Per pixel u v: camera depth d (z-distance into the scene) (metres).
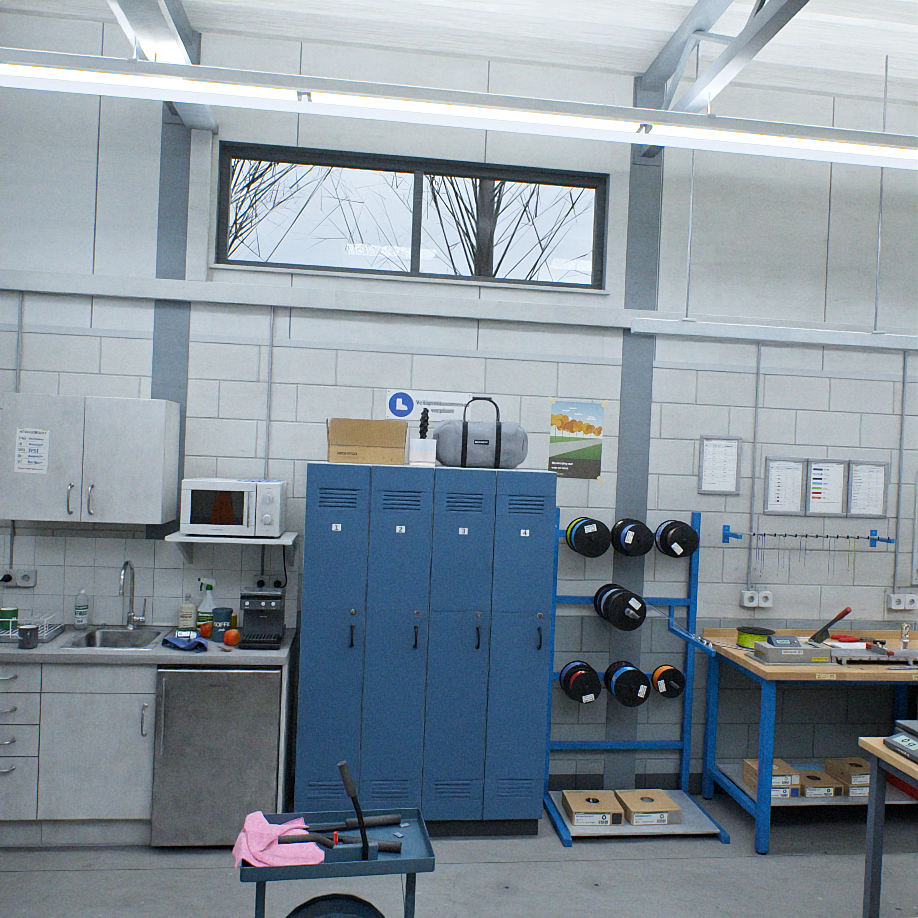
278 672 3.767
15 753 3.665
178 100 3.543
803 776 4.284
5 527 4.184
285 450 4.352
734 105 4.633
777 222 4.675
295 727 4.380
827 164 4.708
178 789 3.717
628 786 4.609
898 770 2.814
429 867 2.166
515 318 4.439
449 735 3.959
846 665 4.064
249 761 3.755
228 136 4.292
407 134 4.407
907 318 4.784
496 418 4.276
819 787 4.167
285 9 4.023
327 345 4.368
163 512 3.998
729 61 3.438
